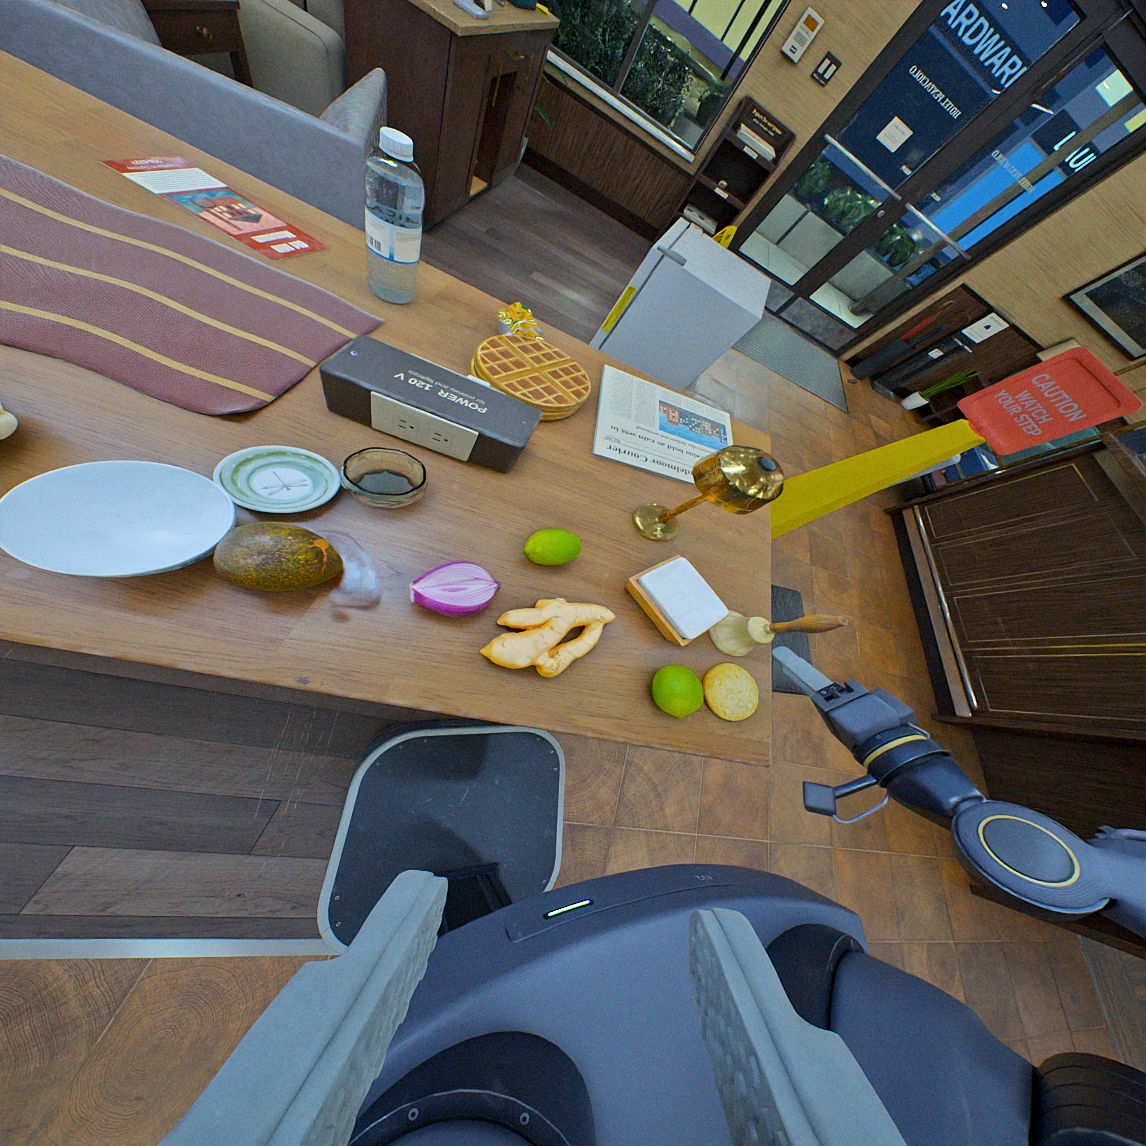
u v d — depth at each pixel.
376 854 0.769
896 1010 0.274
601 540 0.526
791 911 0.348
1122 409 0.917
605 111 2.670
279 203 0.557
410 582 0.399
